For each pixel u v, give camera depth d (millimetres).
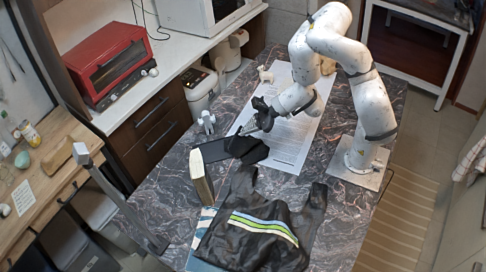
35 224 793
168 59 1315
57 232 1152
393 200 1666
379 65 2259
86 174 975
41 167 912
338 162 1047
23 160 921
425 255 1384
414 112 2174
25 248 758
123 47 1062
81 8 1100
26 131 913
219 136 1188
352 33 2397
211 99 1591
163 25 1521
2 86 851
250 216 899
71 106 1141
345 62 688
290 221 906
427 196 1647
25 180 867
